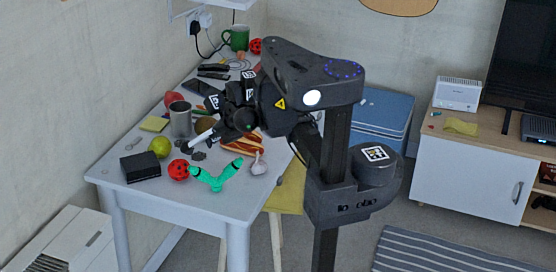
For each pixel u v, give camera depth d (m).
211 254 2.579
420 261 2.570
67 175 1.778
